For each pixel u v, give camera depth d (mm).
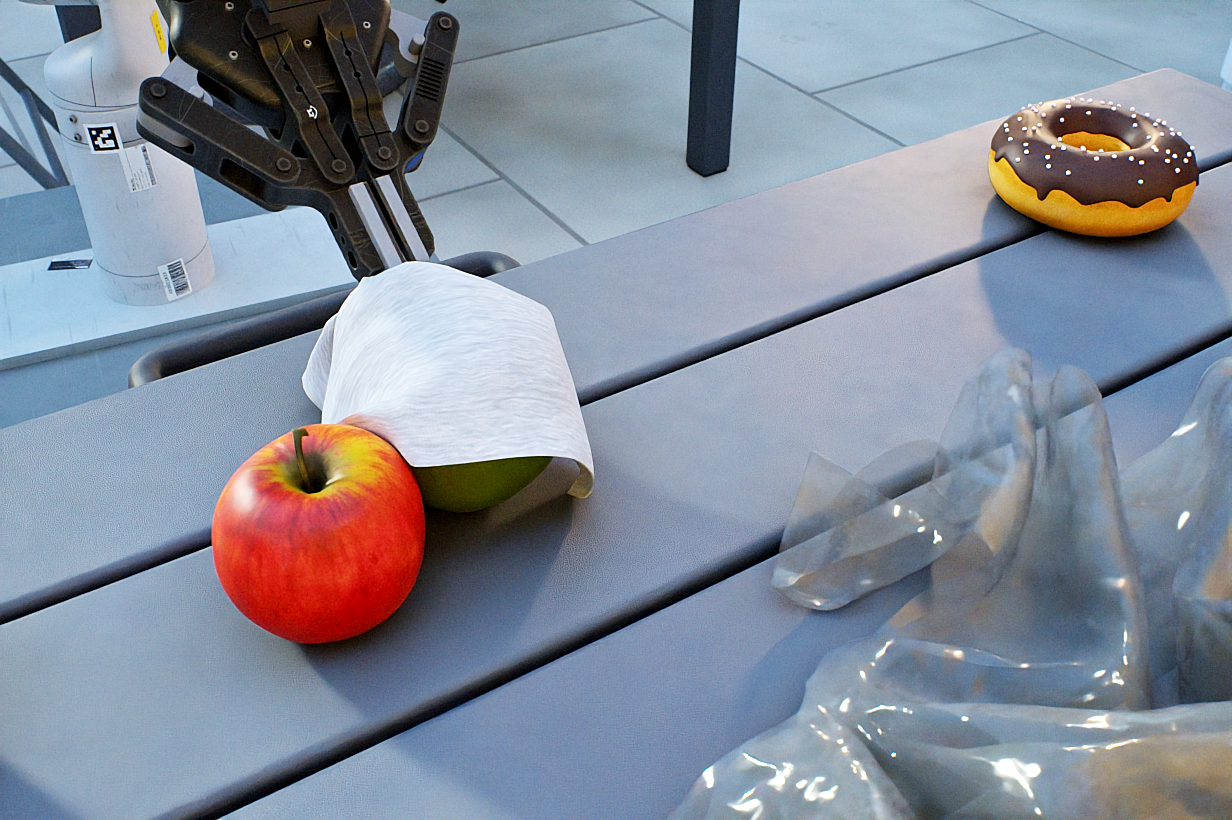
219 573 372
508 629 399
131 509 444
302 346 528
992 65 2231
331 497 366
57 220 1137
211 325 997
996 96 2119
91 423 484
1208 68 2234
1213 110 735
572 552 428
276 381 507
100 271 1003
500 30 2353
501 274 576
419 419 388
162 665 386
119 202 943
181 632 397
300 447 375
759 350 528
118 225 956
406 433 388
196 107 413
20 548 428
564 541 433
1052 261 590
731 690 380
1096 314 552
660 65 2217
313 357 459
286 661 388
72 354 963
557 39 2319
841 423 487
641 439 479
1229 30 2393
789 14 2434
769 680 383
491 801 347
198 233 1002
